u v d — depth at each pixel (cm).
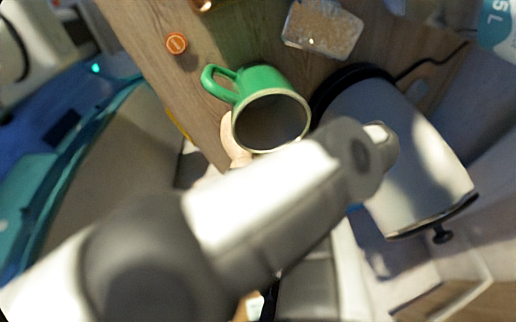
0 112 13.9
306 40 15.0
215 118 22.7
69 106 78.4
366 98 16.3
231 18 12.9
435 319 16.6
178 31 12.6
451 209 7.3
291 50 16.6
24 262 12.9
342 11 12.5
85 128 48.9
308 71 19.2
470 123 21.3
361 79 17.8
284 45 16.0
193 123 22.5
